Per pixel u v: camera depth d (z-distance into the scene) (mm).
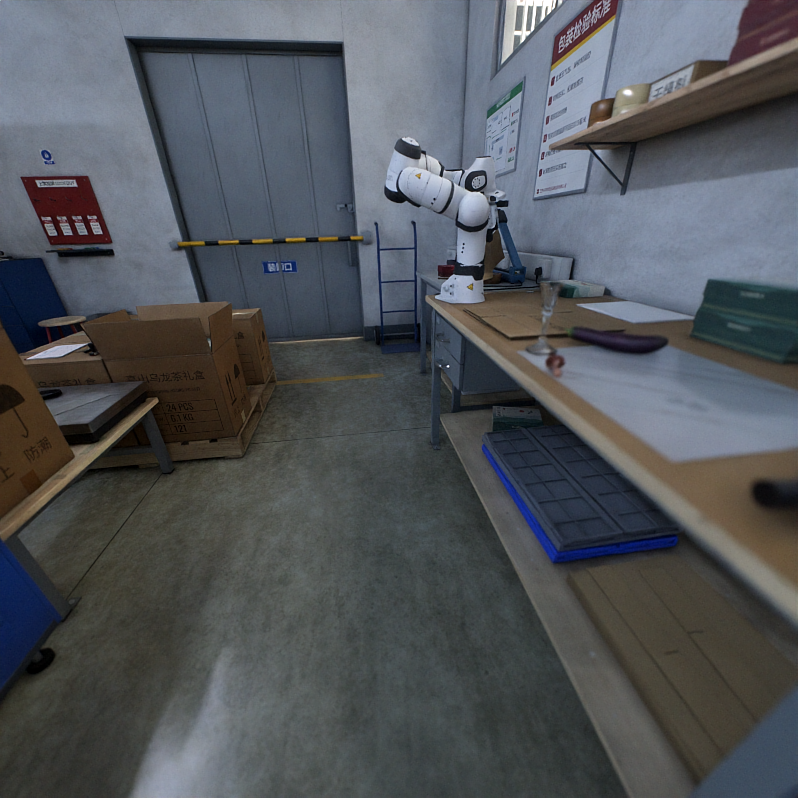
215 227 3255
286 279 3539
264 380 2446
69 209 2925
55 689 928
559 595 934
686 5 1068
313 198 3246
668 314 1122
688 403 578
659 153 1201
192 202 3145
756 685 702
